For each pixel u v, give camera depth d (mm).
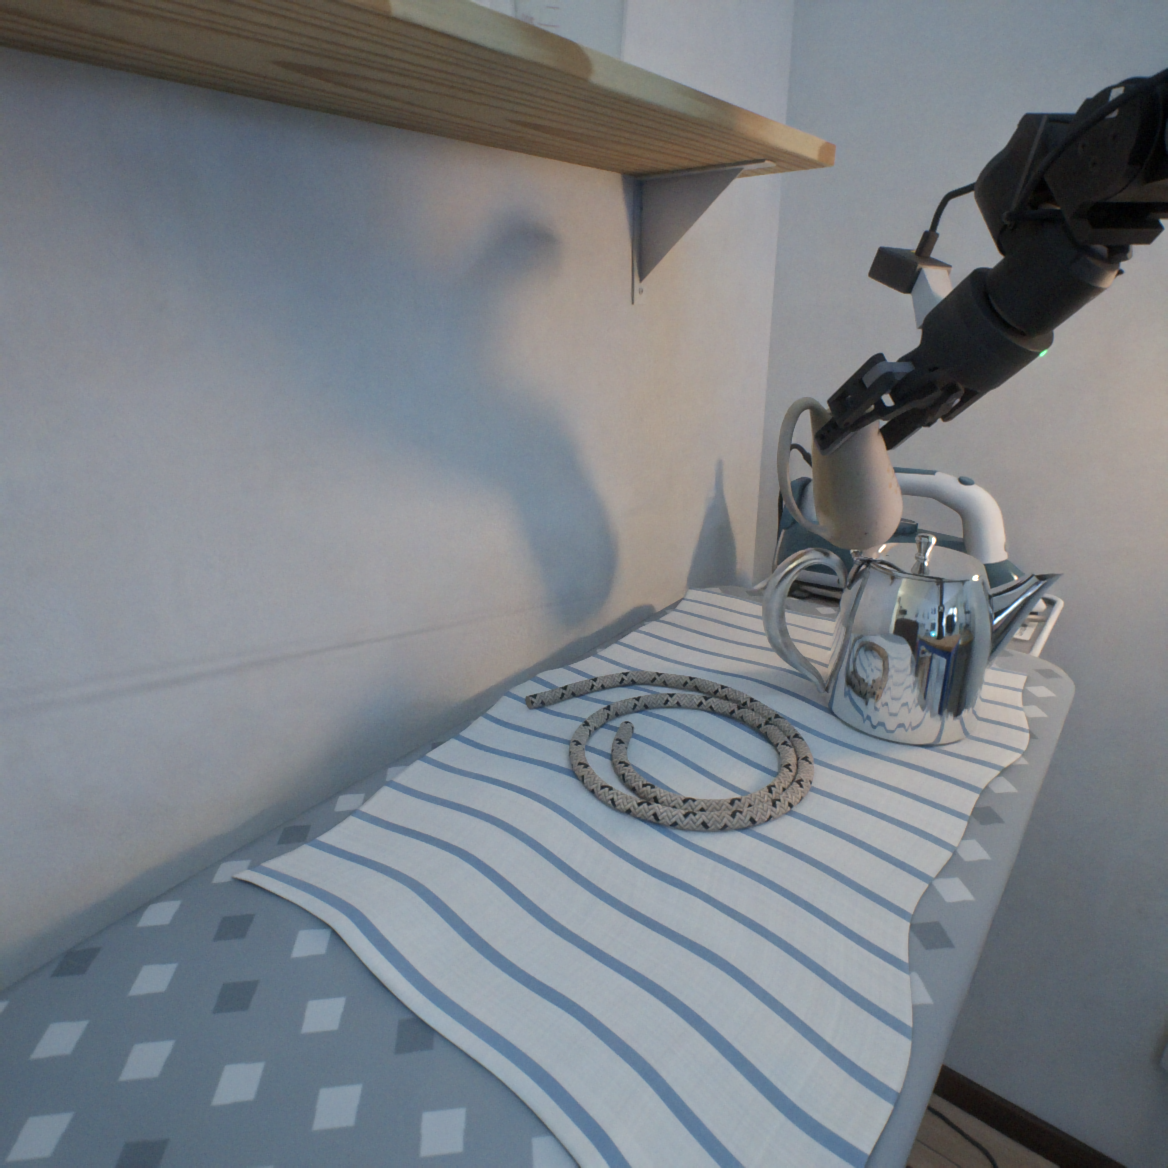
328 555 542
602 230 702
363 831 464
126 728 455
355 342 523
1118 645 860
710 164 661
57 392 391
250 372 469
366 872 431
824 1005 346
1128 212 441
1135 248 752
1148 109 378
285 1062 324
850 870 428
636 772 502
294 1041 333
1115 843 921
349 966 371
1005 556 786
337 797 500
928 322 532
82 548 416
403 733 638
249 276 456
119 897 474
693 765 527
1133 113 381
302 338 491
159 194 409
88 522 416
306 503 519
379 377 544
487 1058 323
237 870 435
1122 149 389
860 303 932
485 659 700
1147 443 791
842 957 372
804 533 906
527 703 601
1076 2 729
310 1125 299
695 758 535
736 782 508
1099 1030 1000
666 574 933
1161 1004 940
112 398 412
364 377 534
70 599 417
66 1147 292
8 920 426
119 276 402
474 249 588
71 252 383
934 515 947
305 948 382
